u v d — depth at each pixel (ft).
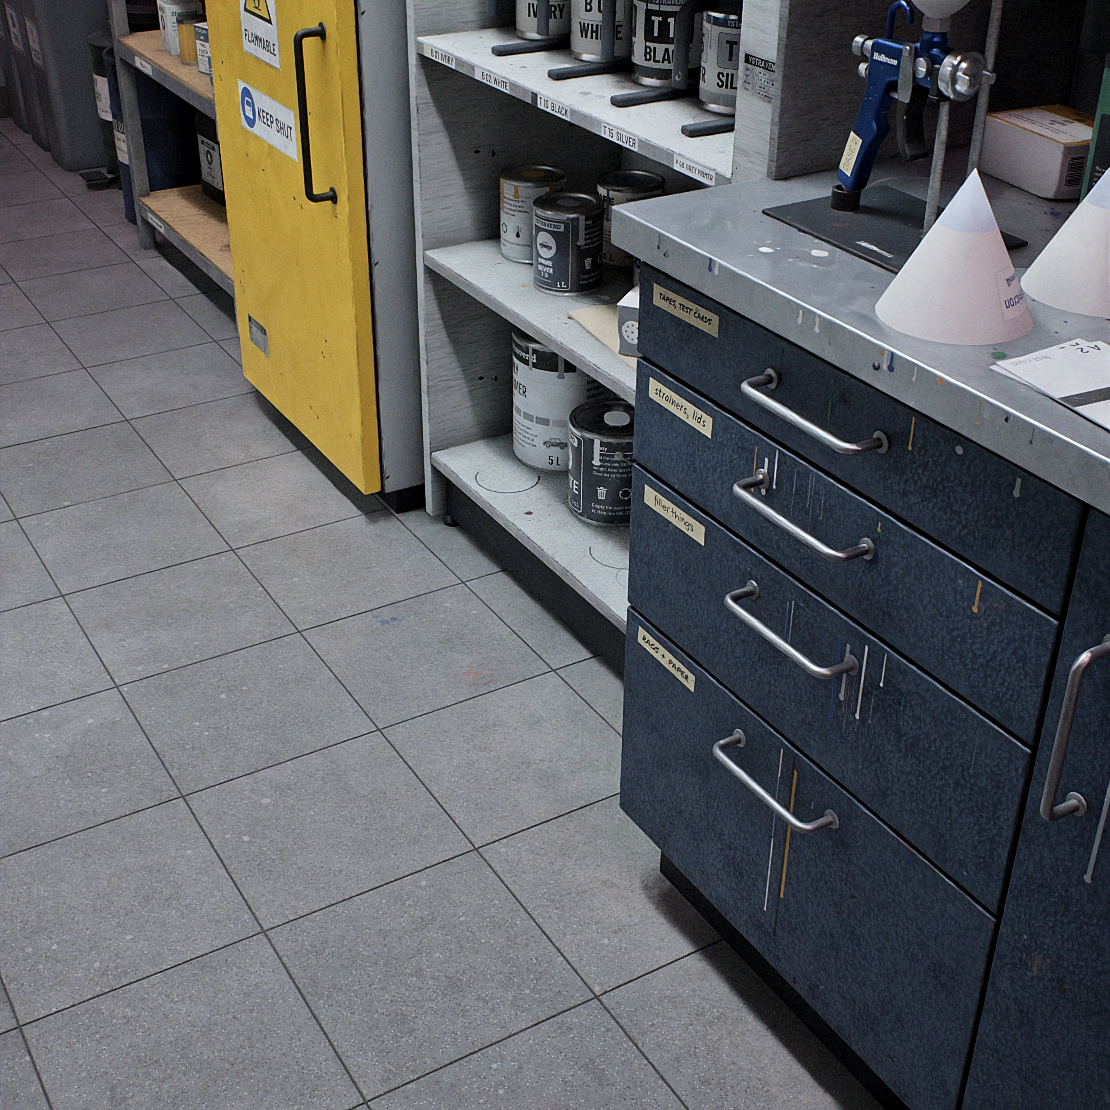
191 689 7.703
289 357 9.516
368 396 8.702
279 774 7.135
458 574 8.667
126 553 8.835
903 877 4.713
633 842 6.751
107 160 14.554
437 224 8.228
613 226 5.051
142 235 13.109
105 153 14.546
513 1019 5.884
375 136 8.005
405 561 8.784
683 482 5.222
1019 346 4.052
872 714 4.635
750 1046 5.779
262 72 8.664
